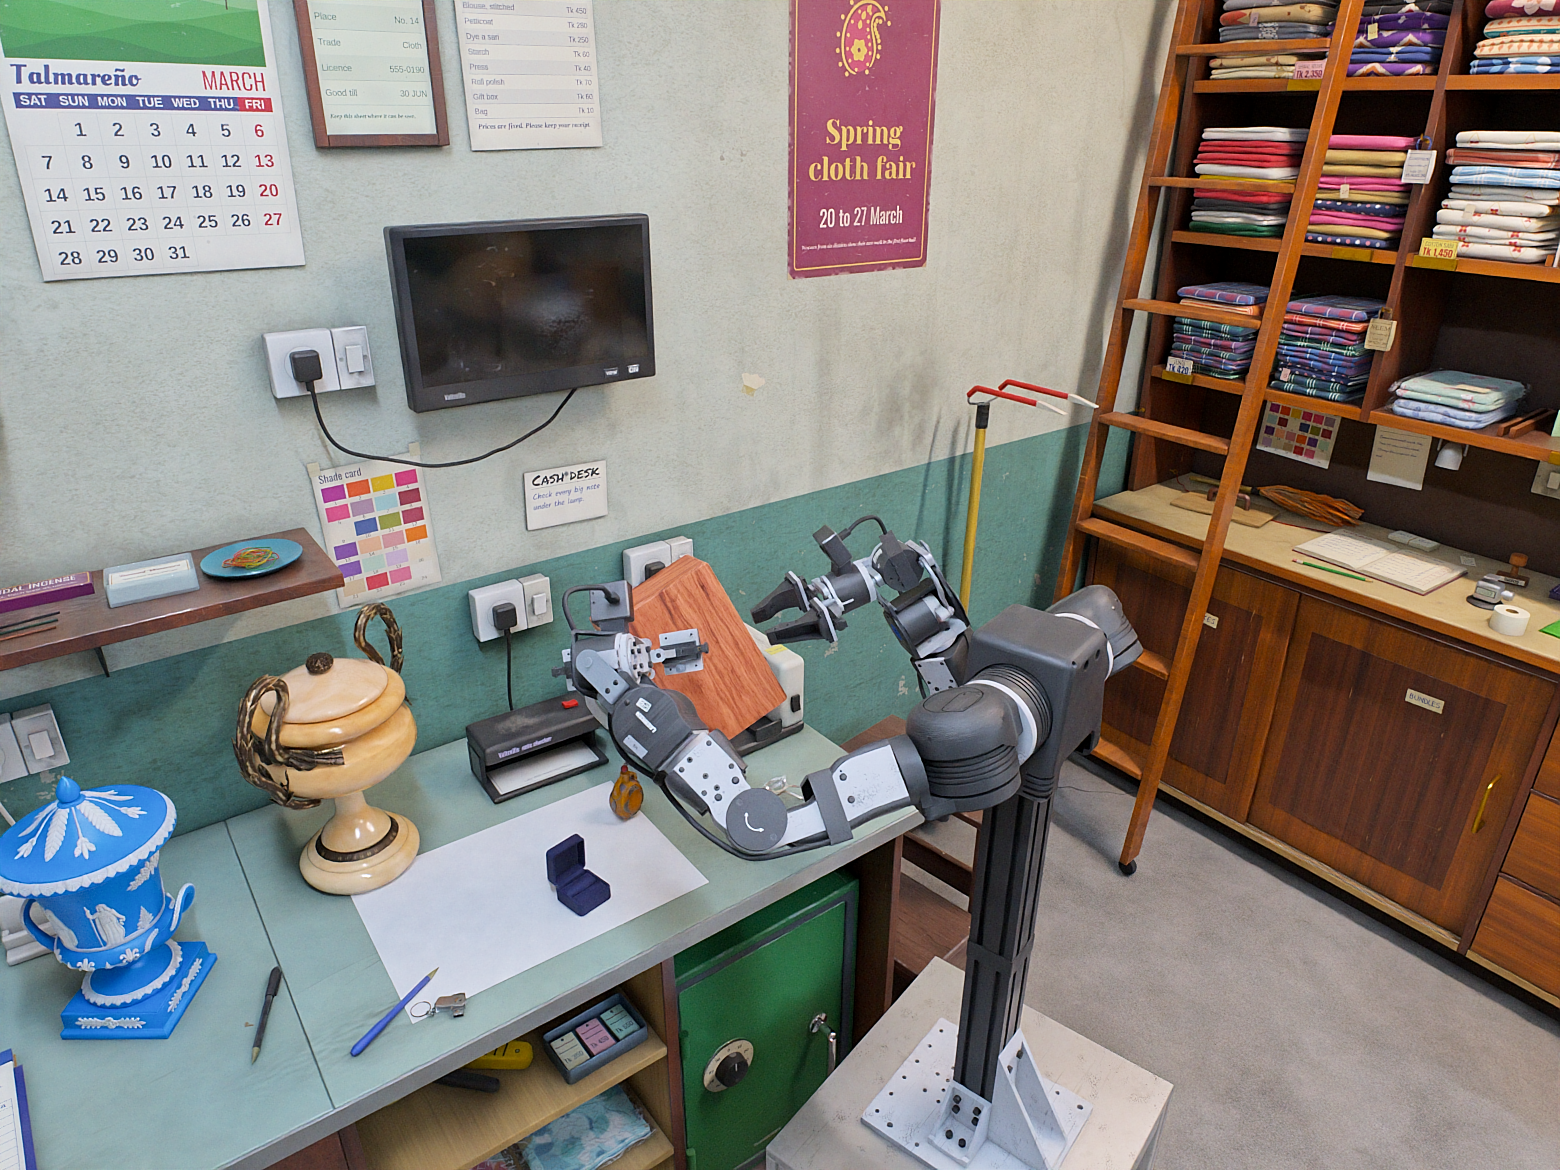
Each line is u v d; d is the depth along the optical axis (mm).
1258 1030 2066
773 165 1727
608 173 1549
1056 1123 1311
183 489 1327
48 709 1290
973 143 1995
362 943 1278
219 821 1505
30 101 1093
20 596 1179
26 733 1273
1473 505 2302
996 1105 1295
